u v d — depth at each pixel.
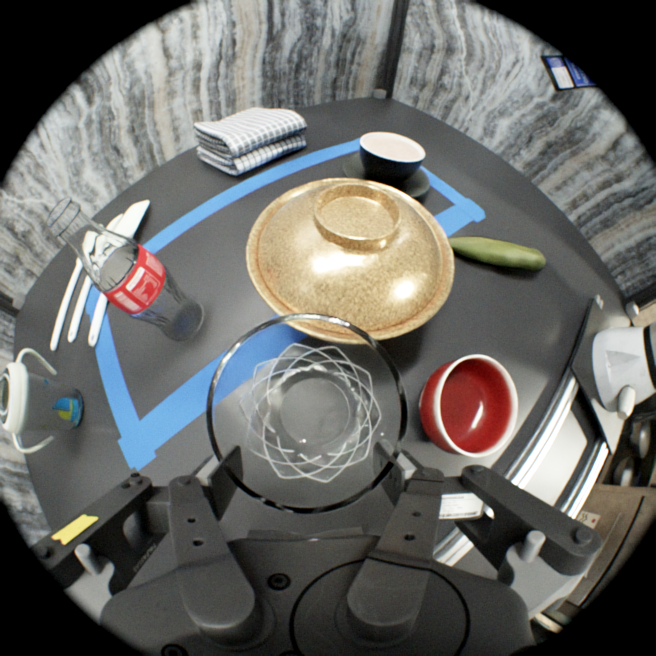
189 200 0.285
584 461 0.178
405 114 0.421
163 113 0.240
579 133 0.175
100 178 0.248
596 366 0.187
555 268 0.272
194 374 0.206
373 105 0.433
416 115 0.425
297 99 0.384
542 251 0.281
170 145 0.310
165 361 0.208
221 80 0.249
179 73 0.184
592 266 0.289
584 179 0.239
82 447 0.168
